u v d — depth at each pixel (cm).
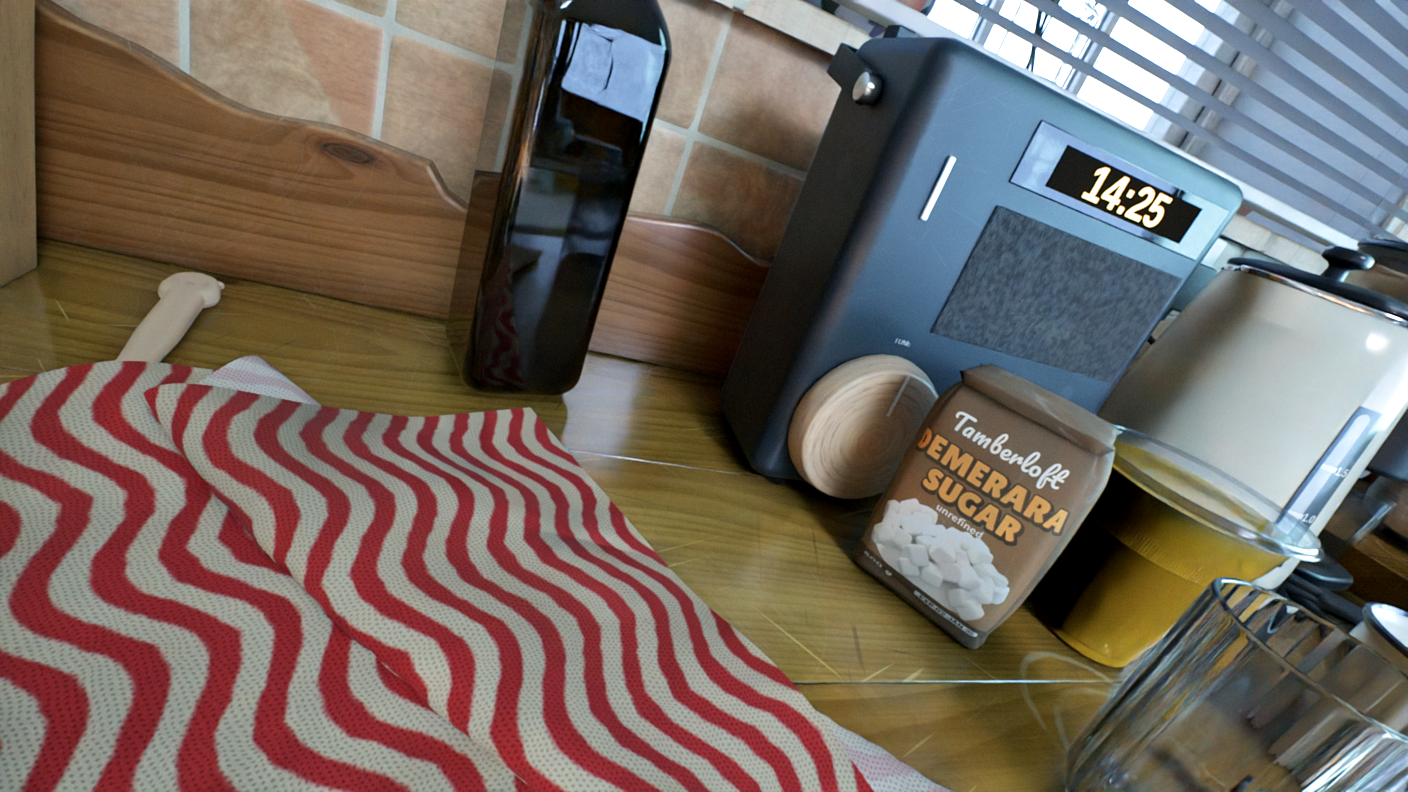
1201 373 39.1
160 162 32.7
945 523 28.2
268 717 16.2
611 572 24.5
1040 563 26.3
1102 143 30.2
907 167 28.3
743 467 37.2
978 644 28.8
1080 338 36.1
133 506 20.4
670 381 44.7
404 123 38.5
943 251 30.9
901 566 30.0
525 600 21.5
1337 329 35.1
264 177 34.2
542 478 29.3
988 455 26.7
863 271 30.3
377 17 35.7
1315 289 35.3
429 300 39.8
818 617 27.4
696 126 43.2
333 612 18.7
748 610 26.3
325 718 16.7
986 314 33.4
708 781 18.1
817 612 27.7
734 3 38.7
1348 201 69.3
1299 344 36.0
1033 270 32.8
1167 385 40.8
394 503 22.9
